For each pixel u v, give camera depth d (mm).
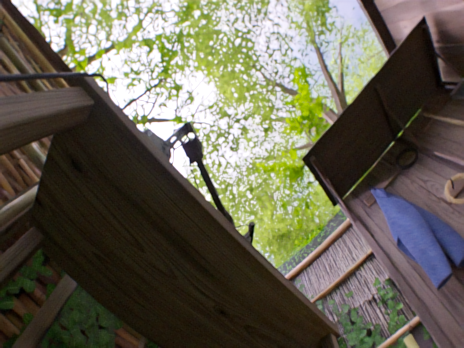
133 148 361
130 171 376
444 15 988
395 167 1389
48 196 402
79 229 430
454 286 684
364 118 1482
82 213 414
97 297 515
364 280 1221
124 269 466
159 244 434
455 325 600
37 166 617
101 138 354
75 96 289
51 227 434
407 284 888
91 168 375
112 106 342
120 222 418
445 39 1098
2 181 506
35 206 414
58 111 242
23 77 169
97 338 604
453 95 1085
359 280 1241
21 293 496
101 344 604
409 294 849
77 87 307
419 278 862
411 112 1473
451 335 594
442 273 682
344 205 1523
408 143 1375
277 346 569
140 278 474
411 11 1237
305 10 3342
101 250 449
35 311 504
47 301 434
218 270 454
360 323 1041
